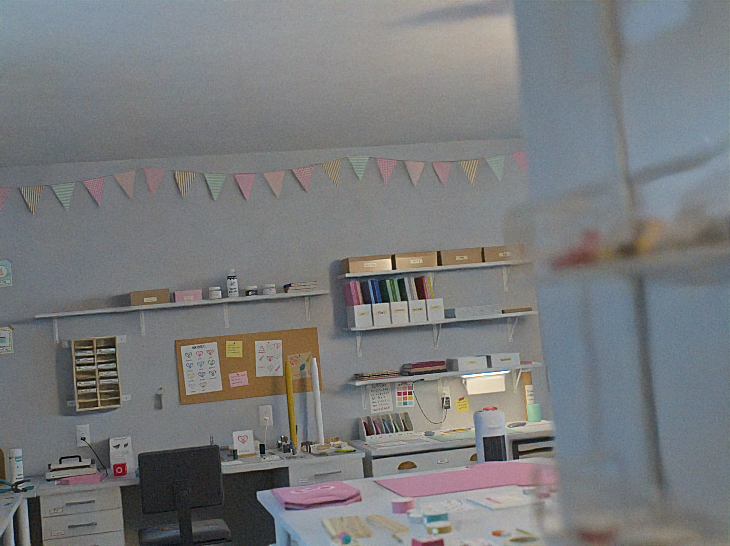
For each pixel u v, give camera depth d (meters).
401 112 5.535
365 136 6.159
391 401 6.452
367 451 5.877
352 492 3.948
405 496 3.924
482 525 3.302
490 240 6.641
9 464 5.981
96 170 6.173
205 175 6.292
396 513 3.623
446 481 4.199
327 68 4.436
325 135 6.008
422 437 6.176
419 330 6.514
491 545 3.009
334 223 6.444
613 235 1.022
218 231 6.298
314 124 5.648
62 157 5.950
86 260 6.132
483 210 6.643
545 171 1.354
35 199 6.079
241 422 6.260
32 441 6.014
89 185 6.150
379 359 6.452
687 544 0.991
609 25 1.169
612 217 1.209
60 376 6.065
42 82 4.240
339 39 3.999
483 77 4.878
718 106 0.992
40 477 5.933
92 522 5.430
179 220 6.254
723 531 1.043
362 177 6.496
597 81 1.208
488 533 3.177
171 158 6.266
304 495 3.974
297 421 6.328
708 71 1.003
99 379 6.084
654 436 1.154
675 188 0.868
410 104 5.347
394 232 6.518
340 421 6.381
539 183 1.373
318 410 6.196
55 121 4.990
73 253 6.120
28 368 6.032
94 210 6.158
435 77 4.788
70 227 6.125
